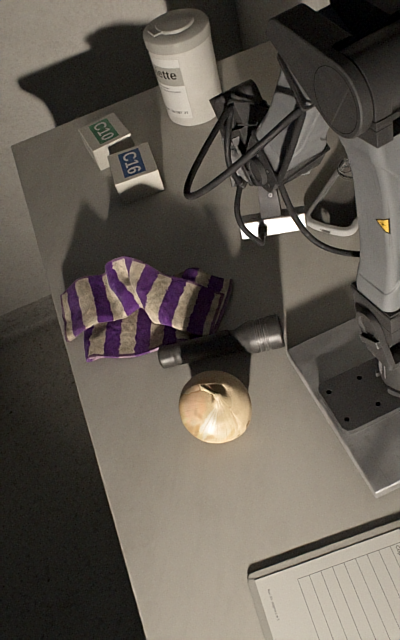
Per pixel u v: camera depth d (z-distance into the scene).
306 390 0.766
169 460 0.748
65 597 1.549
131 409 0.803
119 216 1.040
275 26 0.489
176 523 0.698
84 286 0.905
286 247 0.918
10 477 1.791
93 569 1.577
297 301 0.853
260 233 0.827
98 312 0.876
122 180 1.025
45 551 1.633
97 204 1.072
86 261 0.990
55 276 0.984
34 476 1.776
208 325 0.838
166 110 1.202
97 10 1.482
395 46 0.443
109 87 1.629
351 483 0.684
